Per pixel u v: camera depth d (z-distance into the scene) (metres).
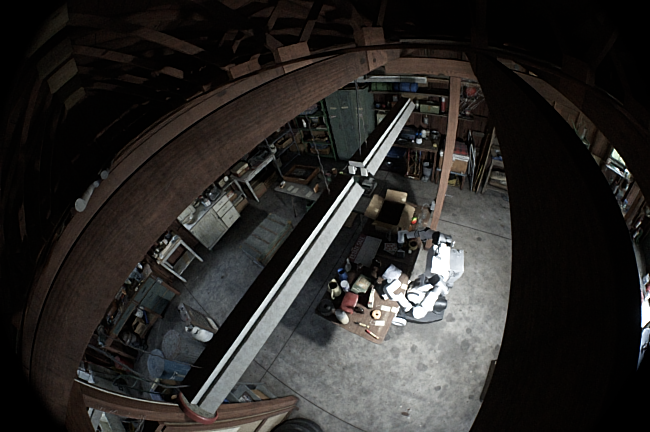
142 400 0.420
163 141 0.724
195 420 0.573
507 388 0.075
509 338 0.112
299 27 2.358
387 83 3.217
